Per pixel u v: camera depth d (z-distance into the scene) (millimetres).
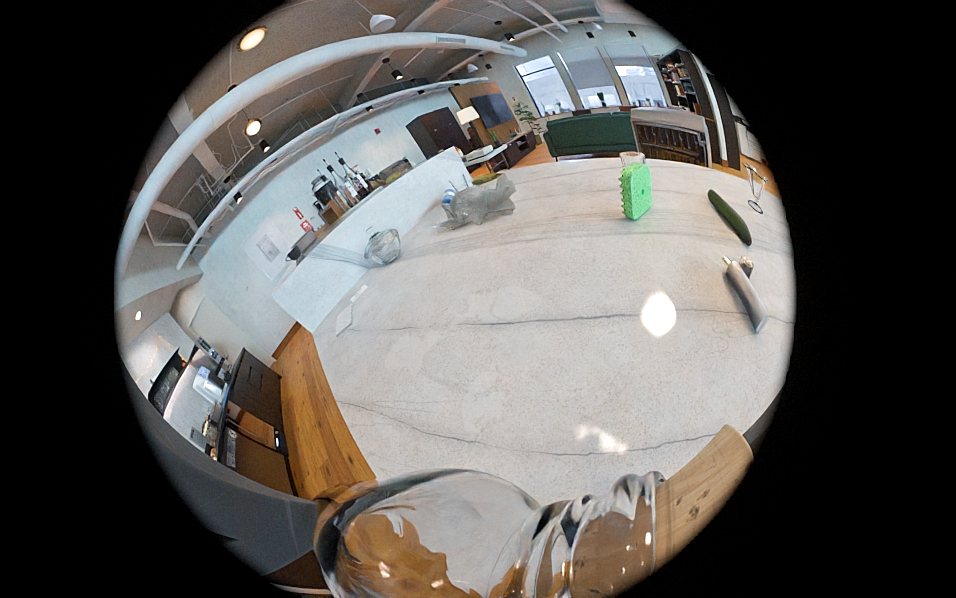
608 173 478
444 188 995
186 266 1421
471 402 258
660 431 112
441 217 821
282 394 2280
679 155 701
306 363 2479
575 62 2434
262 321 3105
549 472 153
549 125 2495
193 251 1711
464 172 1056
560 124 2362
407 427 270
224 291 2419
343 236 731
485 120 3525
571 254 346
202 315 2082
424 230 807
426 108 4427
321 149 3162
